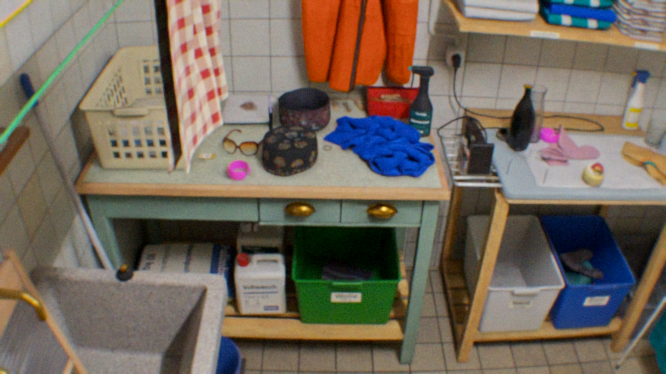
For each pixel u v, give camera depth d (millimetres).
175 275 1574
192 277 1571
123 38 2184
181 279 1562
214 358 1382
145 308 1602
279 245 2401
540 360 2392
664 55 2228
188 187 1835
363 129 2071
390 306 2267
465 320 2282
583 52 2235
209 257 2449
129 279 1547
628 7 1825
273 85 2318
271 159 1878
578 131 2252
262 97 2280
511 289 2215
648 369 2315
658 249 2078
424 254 2036
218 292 1530
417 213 1938
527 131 1998
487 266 2075
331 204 1913
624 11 1849
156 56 2162
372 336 2291
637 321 2373
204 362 1341
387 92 2294
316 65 2150
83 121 1958
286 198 1897
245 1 2119
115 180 1851
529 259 2605
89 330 1661
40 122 1541
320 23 2048
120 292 1568
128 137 1820
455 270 2707
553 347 2449
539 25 1879
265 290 2274
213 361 1368
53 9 1638
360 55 2111
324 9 2021
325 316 2297
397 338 2300
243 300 2297
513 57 2254
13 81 1425
